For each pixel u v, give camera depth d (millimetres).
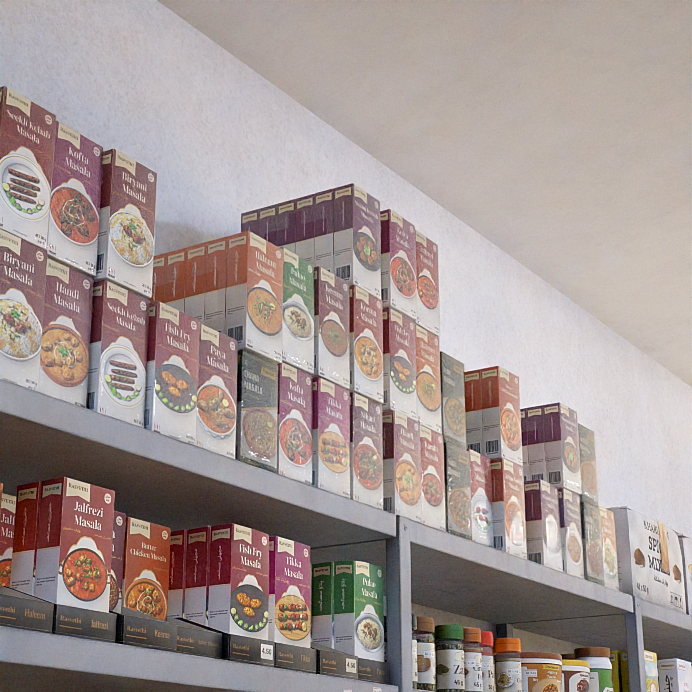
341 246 2169
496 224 3243
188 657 1632
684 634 3167
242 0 2359
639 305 3752
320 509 1925
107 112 2192
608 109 2723
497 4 2373
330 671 1883
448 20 2420
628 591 2912
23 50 2052
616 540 2956
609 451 3756
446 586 2518
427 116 2747
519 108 2718
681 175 3001
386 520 2070
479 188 3059
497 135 2824
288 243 2229
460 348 3102
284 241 2235
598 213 3186
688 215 3198
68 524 1523
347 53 2522
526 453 2745
